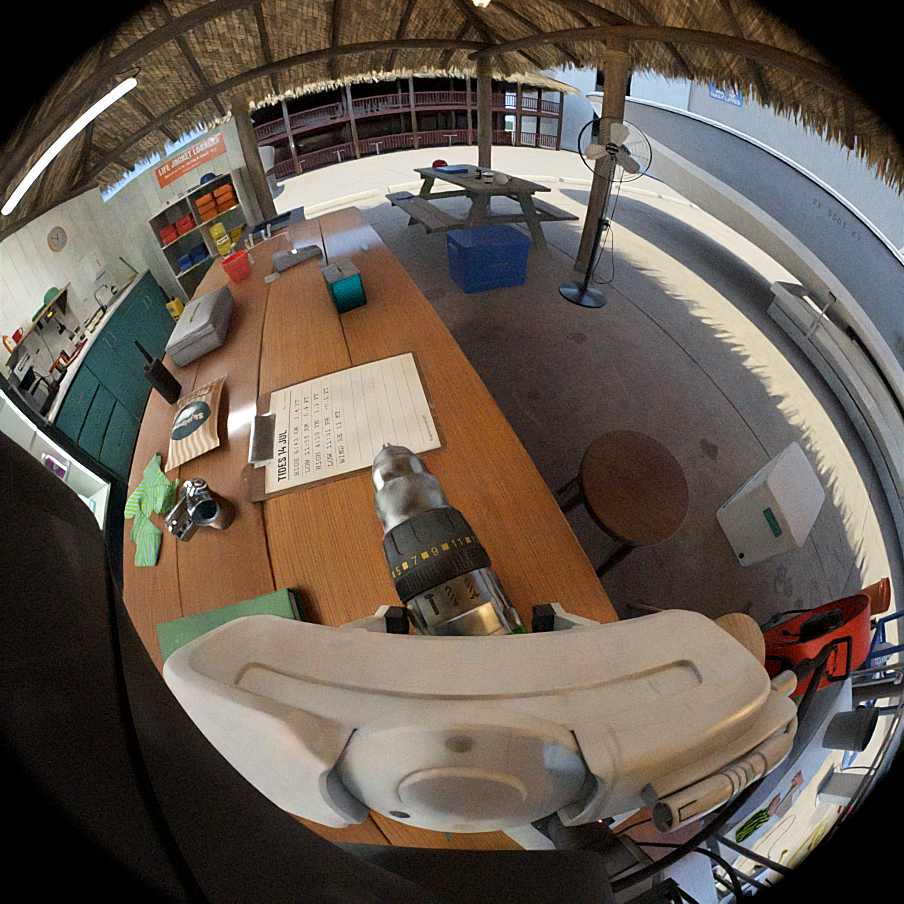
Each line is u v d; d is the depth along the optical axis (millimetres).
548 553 359
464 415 471
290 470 426
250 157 1733
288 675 72
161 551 355
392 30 887
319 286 723
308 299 689
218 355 604
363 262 780
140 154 960
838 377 1626
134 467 445
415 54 1440
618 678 65
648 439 738
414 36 1061
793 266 1573
